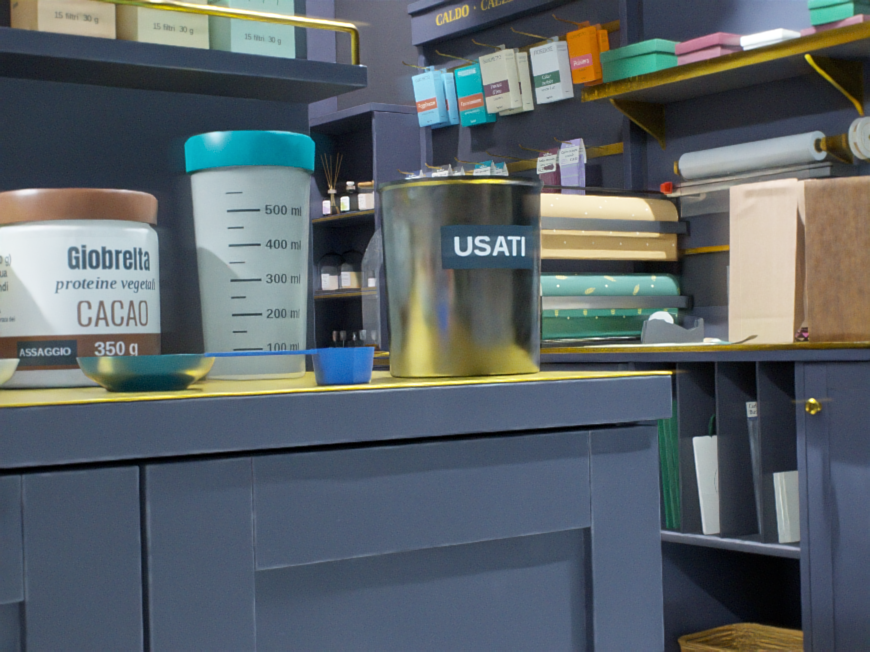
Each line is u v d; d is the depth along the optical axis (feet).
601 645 2.929
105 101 3.813
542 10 14.745
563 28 14.489
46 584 2.253
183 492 2.394
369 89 17.510
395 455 2.645
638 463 3.002
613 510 2.958
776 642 11.324
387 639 2.656
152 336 3.158
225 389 2.628
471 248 3.041
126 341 3.081
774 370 10.283
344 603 2.603
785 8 12.197
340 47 18.030
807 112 12.025
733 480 10.577
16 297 3.047
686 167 12.617
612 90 12.722
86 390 2.817
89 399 2.284
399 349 3.127
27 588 2.235
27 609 2.234
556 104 14.594
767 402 10.232
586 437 2.920
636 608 2.989
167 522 2.375
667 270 13.304
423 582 2.706
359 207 16.756
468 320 3.046
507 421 2.767
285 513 2.507
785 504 10.263
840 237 9.791
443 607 2.732
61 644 2.264
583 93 13.032
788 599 12.085
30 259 3.032
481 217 3.046
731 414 10.582
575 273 12.510
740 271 10.972
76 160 3.762
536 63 14.527
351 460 2.589
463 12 15.544
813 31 11.322
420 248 3.068
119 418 2.303
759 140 12.452
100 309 3.045
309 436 2.508
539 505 2.843
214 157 3.261
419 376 3.084
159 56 3.568
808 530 9.776
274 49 3.833
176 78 3.727
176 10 3.605
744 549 10.234
